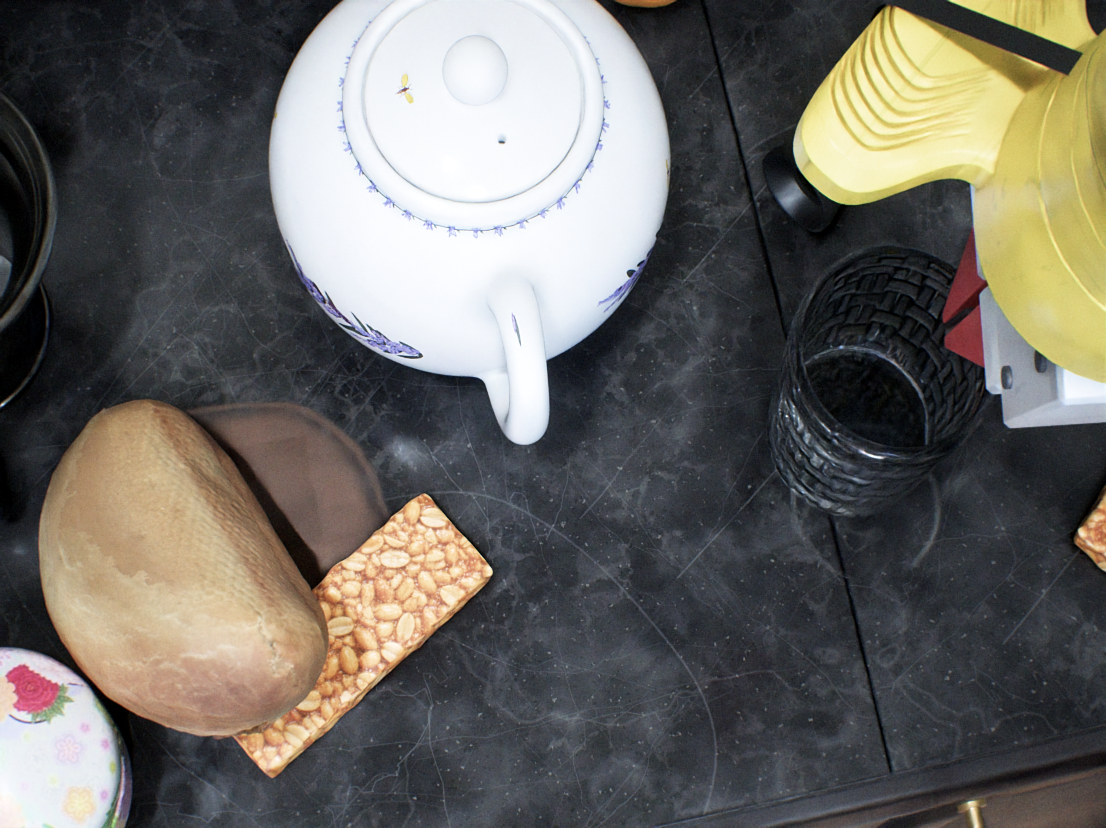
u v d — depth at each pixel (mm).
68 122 920
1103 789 1275
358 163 798
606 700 863
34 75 926
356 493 881
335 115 805
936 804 894
